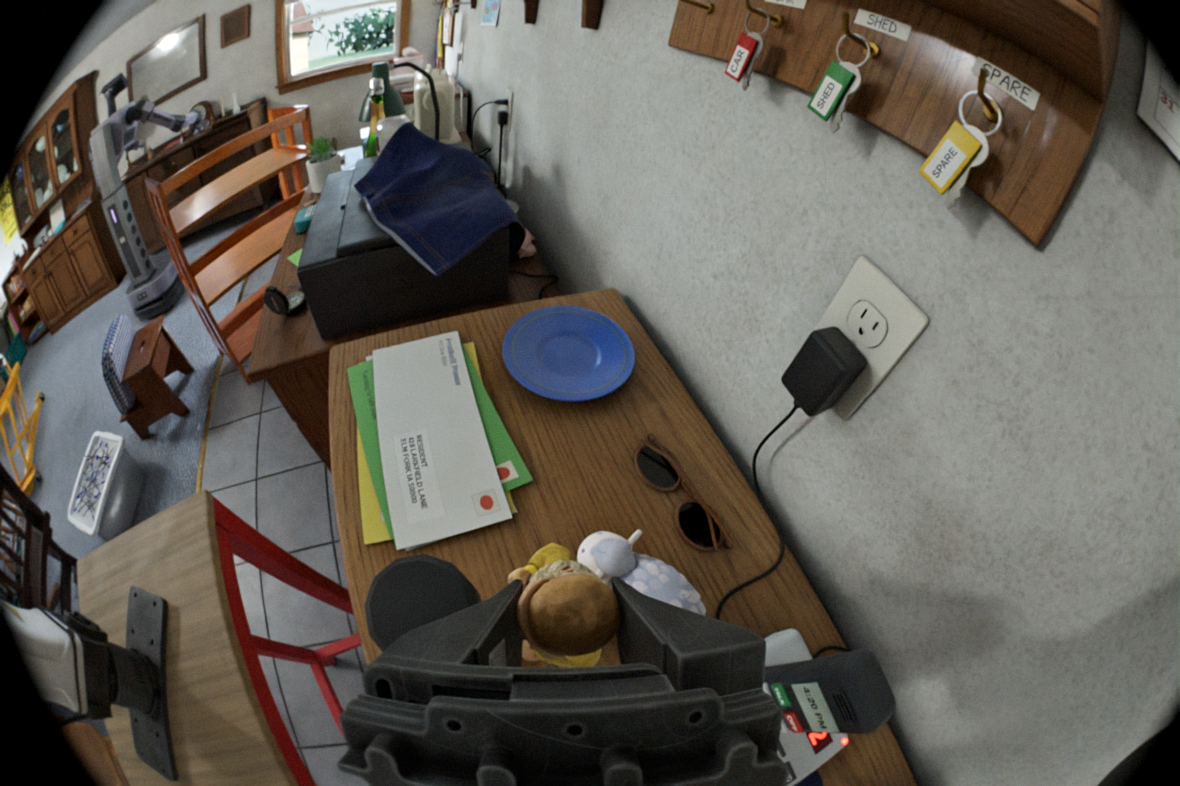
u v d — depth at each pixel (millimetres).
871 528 286
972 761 151
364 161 671
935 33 112
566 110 592
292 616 826
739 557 349
